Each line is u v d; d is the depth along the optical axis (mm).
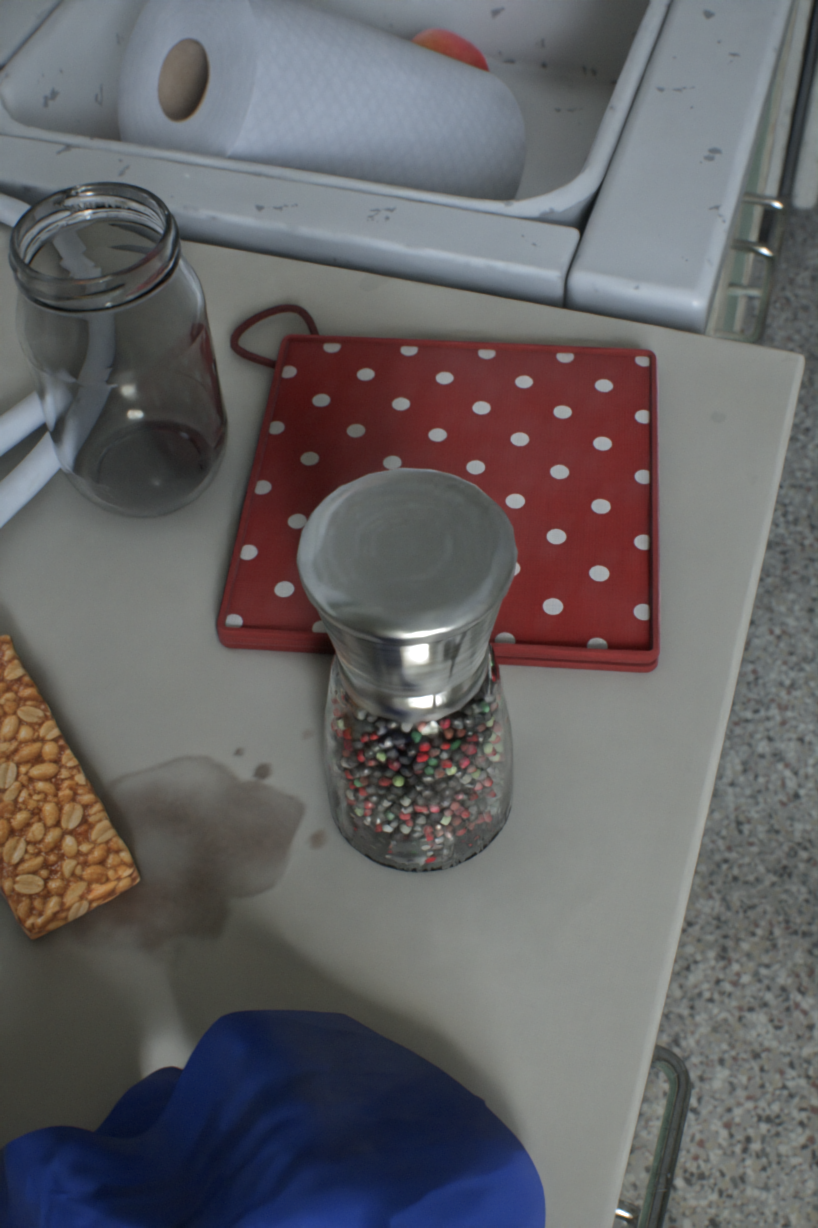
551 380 629
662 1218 518
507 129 903
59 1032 464
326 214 719
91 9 875
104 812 498
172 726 536
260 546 575
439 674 415
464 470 598
